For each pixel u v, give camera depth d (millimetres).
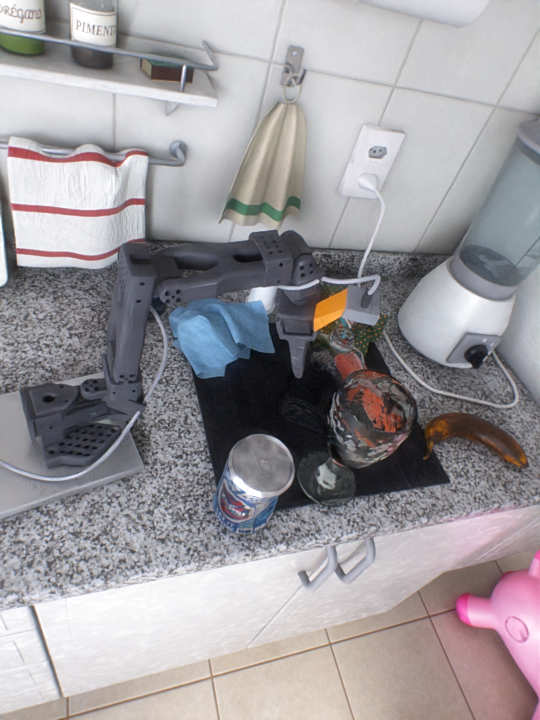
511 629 1291
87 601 581
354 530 588
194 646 946
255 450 493
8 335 660
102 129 658
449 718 1253
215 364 702
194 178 747
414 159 829
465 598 1420
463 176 885
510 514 818
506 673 1366
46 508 516
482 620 1370
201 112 676
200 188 763
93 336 696
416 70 712
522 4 682
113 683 1017
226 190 778
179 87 562
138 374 526
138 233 734
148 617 704
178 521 542
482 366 873
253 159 724
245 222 789
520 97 793
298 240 486
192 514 551
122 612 652
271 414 674
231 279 451
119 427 571
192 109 669
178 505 555
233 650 1094
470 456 717
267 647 1261
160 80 560
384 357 823
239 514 505
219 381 691
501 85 767
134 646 815
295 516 581
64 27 562
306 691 1215
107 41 521
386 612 1399
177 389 668
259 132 702
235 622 882
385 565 857
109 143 674
